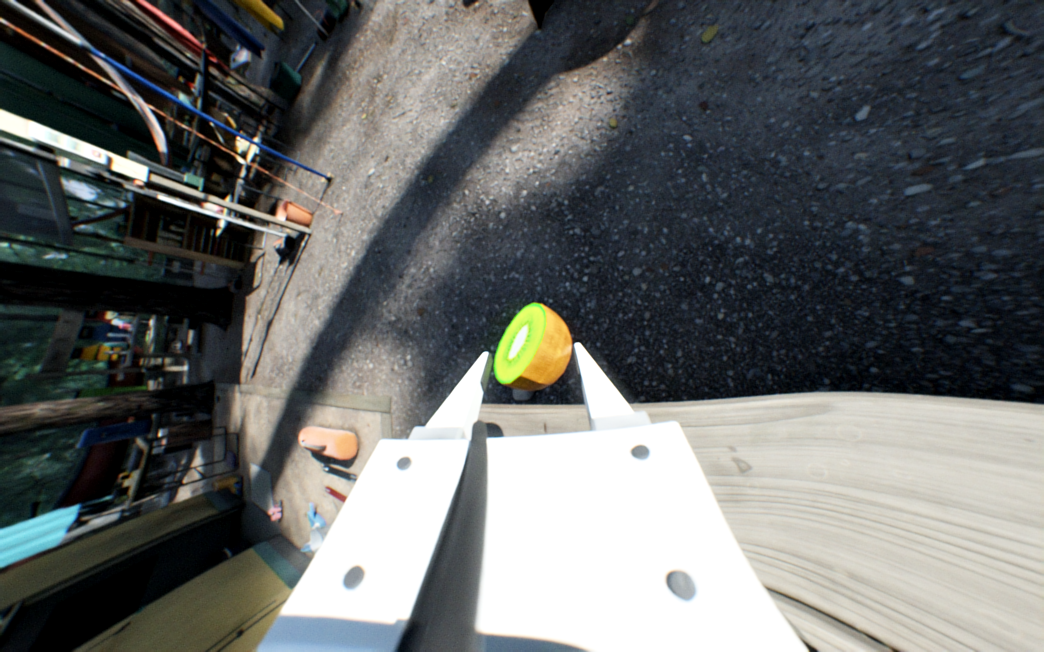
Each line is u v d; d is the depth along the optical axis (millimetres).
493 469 90
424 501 82
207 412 3785
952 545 153
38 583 2062
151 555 2316
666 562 55
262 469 2481
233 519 2904
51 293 2552
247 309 3104
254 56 5133
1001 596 150
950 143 608
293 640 52
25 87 5890
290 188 2775
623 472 81
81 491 5156
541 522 71
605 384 139
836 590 168
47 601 2075
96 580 2170
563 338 165
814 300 681
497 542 68
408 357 1459
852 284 639
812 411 181
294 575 1704
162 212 2769
